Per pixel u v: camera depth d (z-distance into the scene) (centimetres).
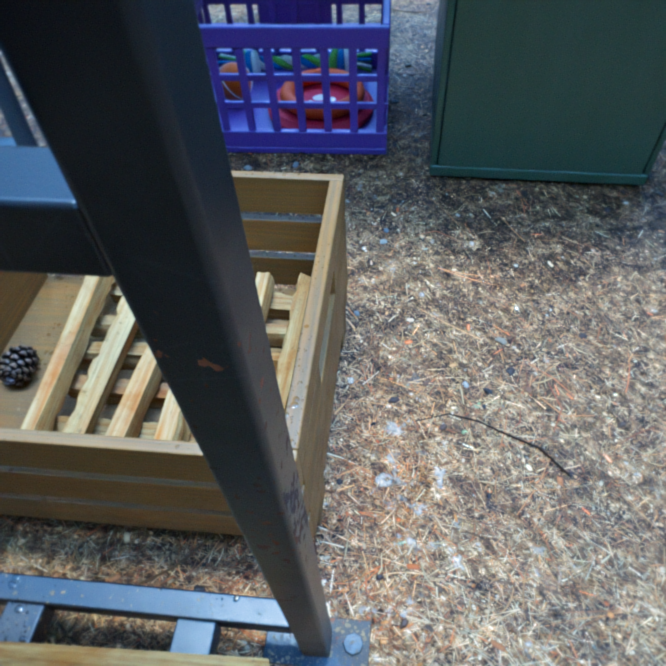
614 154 81.2
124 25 7.5
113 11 7.3
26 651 37.4
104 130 8.8
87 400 52.9
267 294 62.0
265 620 39.8
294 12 102.7
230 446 17.1
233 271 12.2
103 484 42.4
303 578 28.2
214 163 10.6
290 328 58.0
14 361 59.1
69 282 69.9
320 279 46.7
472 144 82.5
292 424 38.1
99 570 51.7
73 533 54.0
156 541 53.3
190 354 13.4
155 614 40.3
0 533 54.1
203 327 12.5
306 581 28.8
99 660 36.7
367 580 50.6
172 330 12.7
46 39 7.7
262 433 16.4
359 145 91.4
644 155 80.8
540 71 73.2
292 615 35.0
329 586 50.4
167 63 8.2
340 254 56.8
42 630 40.5
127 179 9.5
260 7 102.9
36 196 10.5
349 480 56.7
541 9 67.5
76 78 8.1
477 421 60.6
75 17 7.4
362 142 90.9
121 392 56.8
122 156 9.1
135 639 48.1
